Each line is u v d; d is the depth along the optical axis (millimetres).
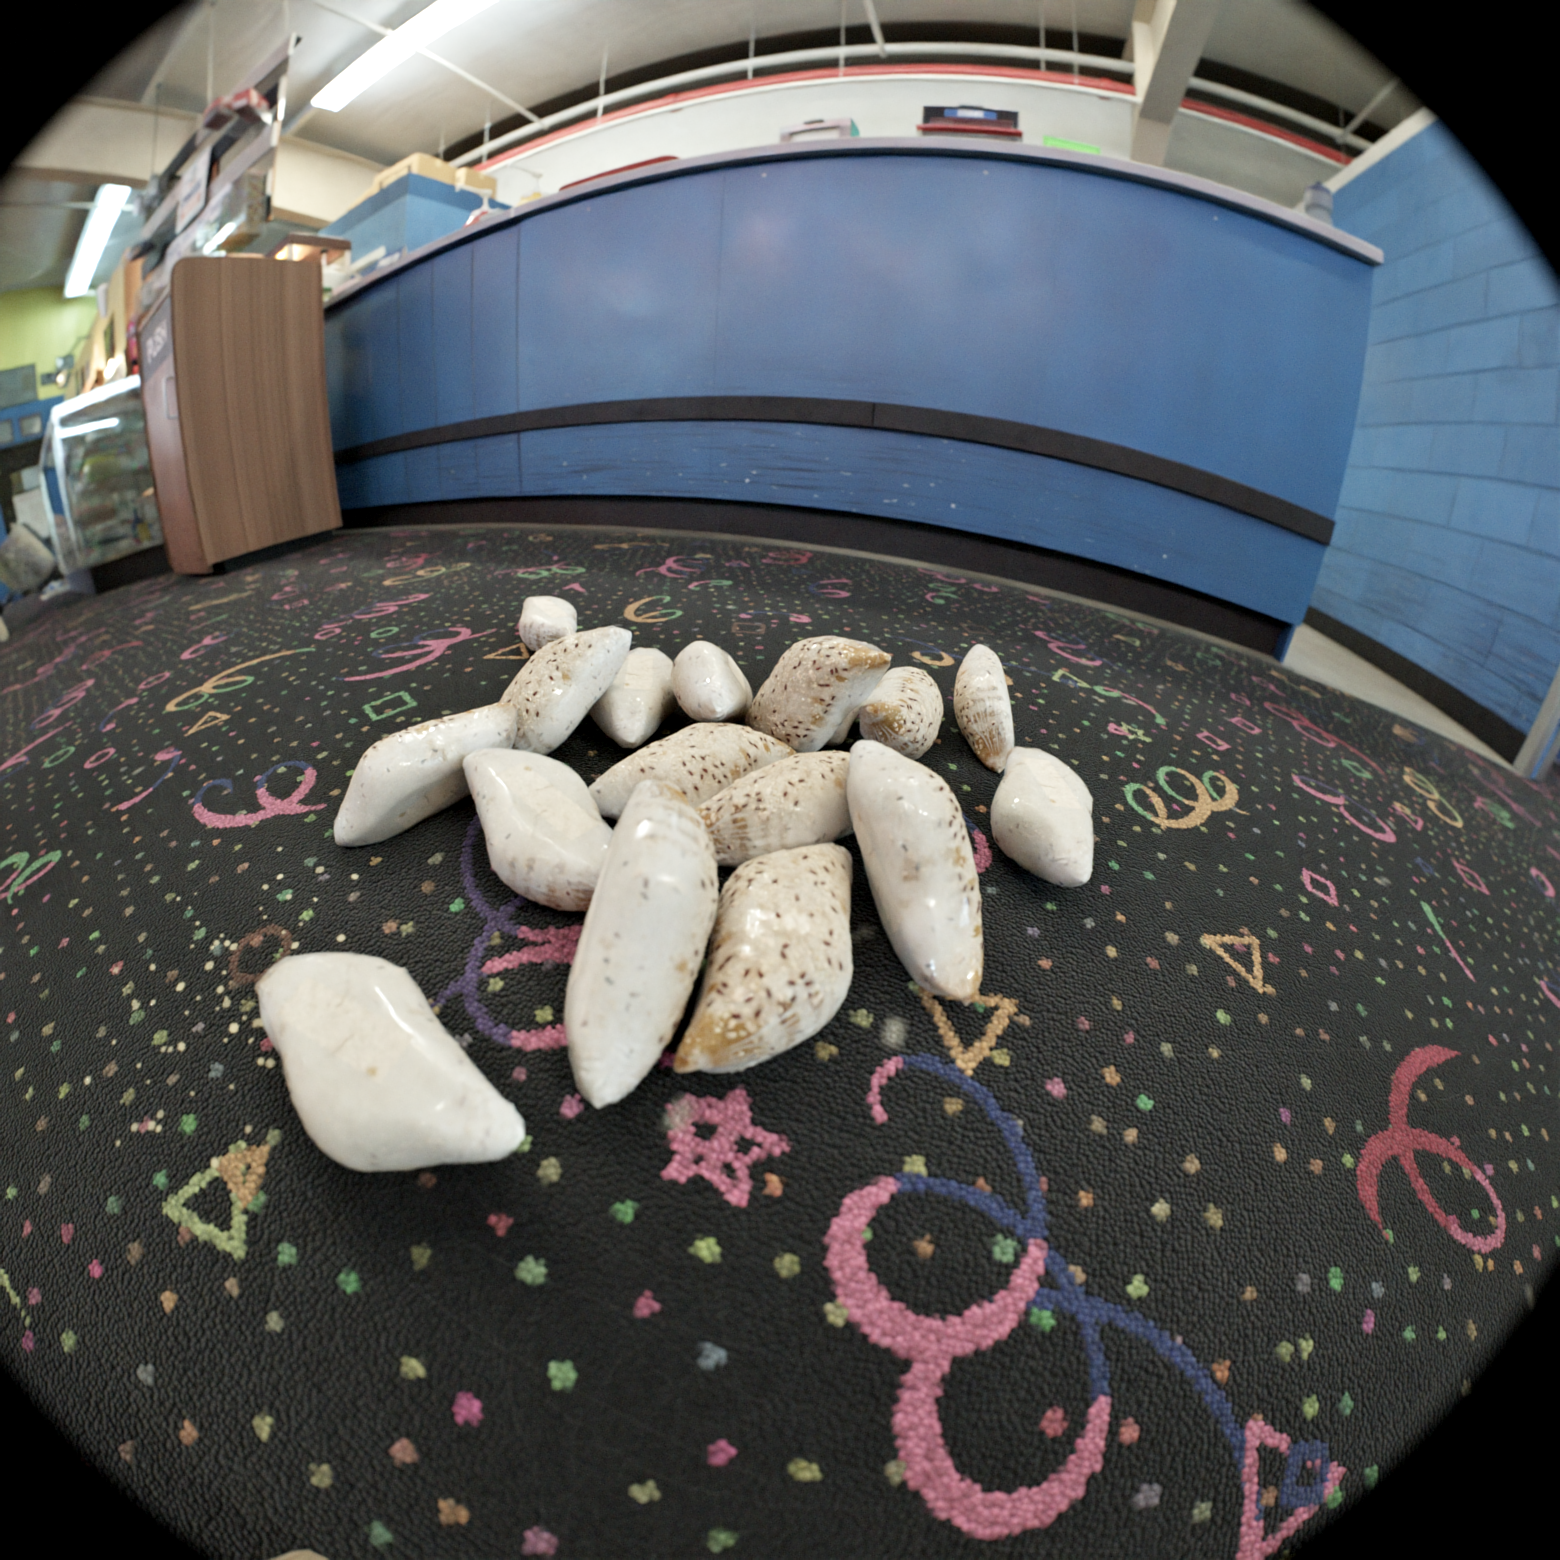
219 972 195
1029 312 804
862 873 300
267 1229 110
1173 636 914
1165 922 265
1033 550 1106
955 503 1078
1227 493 798
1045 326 806
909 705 359
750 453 1192
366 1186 136
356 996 156
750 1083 193
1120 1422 74
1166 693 604
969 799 368
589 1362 103
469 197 2584
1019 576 1149
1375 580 1263
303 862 271
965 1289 123
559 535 1339
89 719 415
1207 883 293
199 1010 174
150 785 316
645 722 374
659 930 183
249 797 318
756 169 807
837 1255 137
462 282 1171
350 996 156
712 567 983
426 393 1417
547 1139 166
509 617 685
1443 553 874
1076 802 282
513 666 536
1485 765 577
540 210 980
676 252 974
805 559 1109
